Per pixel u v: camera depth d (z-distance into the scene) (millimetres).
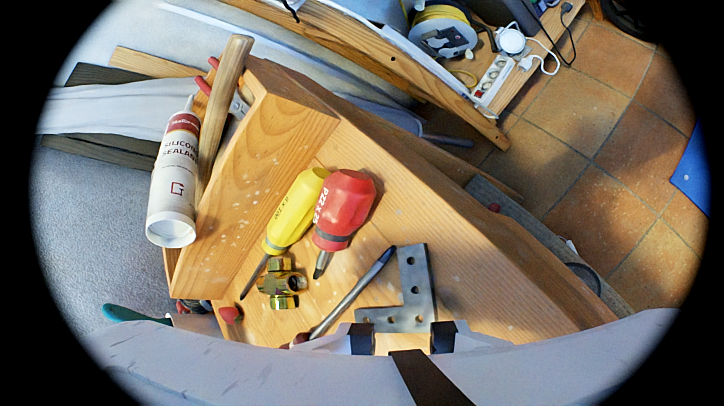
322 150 260
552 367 52
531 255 180
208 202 240
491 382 52
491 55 882
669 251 543
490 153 1063
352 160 232
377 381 59
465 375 58
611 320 164
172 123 319
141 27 571
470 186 659
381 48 526
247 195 257
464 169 621
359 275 202
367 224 208
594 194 775
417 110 1334
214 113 272
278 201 280
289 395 50
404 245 184
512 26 779
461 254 158
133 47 604
